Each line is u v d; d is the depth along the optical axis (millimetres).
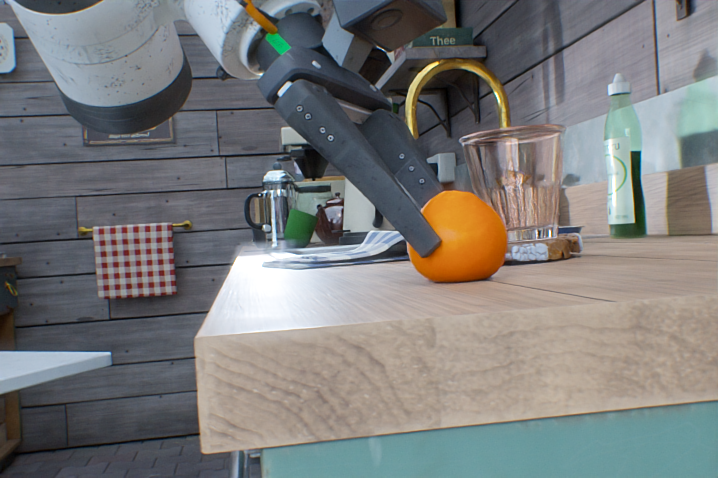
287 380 267
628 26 1180
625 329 287
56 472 3270
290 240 2031
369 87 513
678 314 290
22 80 3583
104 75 523
